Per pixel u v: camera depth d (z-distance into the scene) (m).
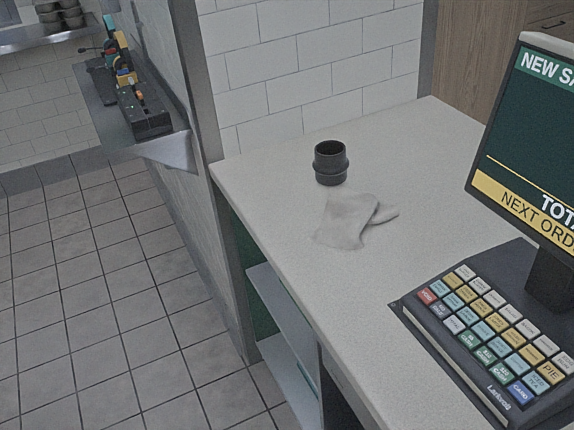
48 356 2.155
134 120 1.432
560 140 0.729
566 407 0.791
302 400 1.731
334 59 1.457
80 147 3.194
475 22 1.788
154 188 3.069
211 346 2.115
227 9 1.260
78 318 2.307
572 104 0.707
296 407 1.713
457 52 1.826
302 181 1.351
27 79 2.869
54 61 2.877
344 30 1.421
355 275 1.066
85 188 3.141
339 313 0.992
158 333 2.195
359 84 1.537
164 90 1.700
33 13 2.713
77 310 2.346
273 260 1.132
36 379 2.069
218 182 1.408
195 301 2.320
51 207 3.016
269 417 1.843
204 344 2.126
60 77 2.933
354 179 1.335
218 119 1.407
